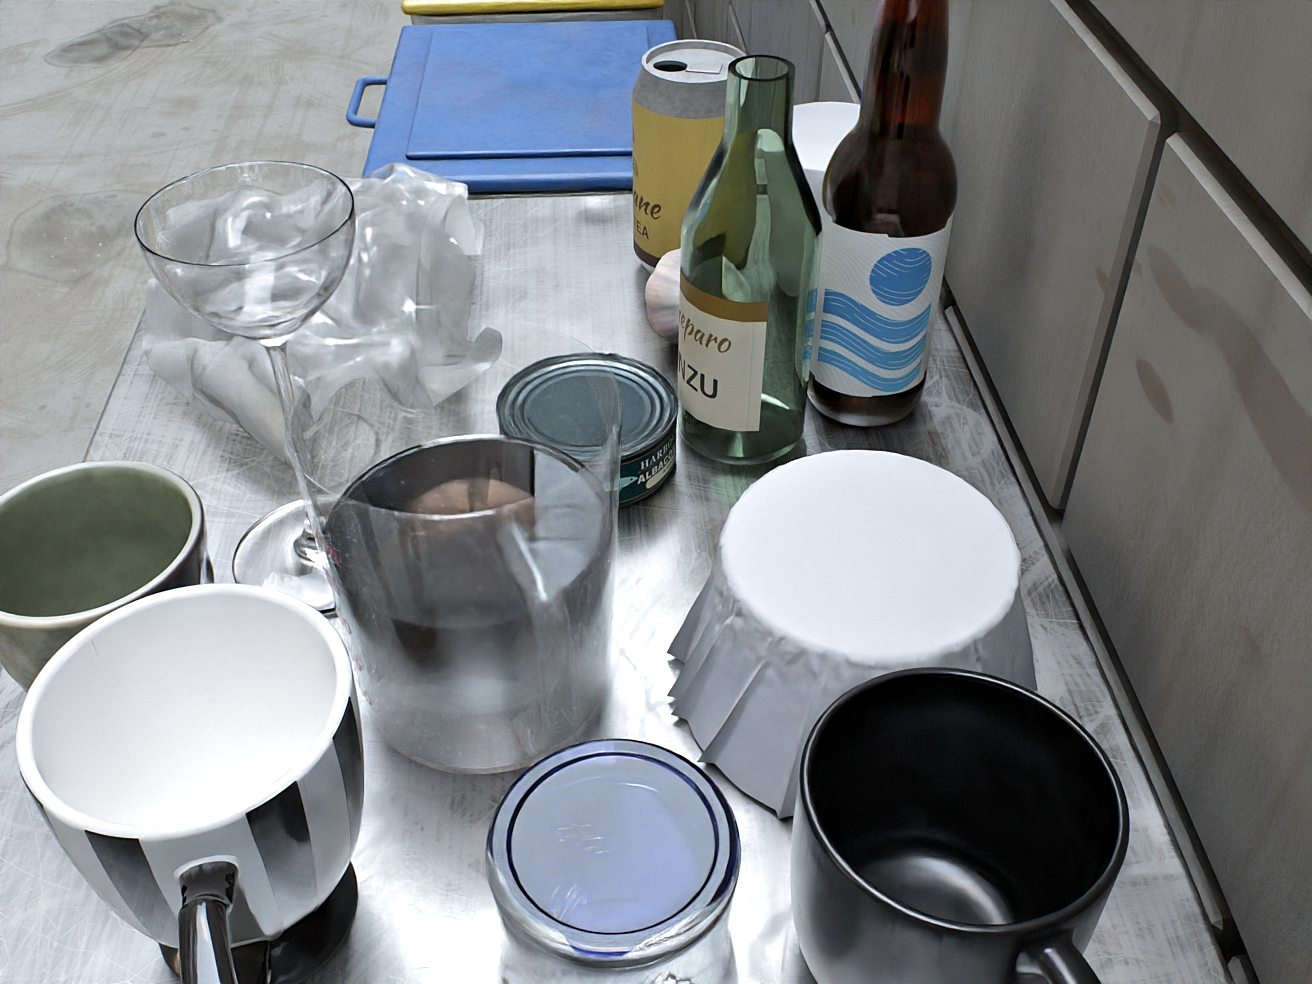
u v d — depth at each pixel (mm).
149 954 432
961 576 467
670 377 678
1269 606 402
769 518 488
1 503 471
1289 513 388
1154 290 472
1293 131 373
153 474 484
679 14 2306
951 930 339
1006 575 468
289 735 440
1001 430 653
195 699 430
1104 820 375
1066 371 561
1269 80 385
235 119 2752
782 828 469
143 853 342
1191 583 454
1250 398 408
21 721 367
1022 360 615
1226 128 413
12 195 2511
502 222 803
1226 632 430
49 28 3169
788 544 478
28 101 2842
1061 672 524
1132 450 498
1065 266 557
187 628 414
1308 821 382
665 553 577
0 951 432
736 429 603
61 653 387
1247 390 409
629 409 609
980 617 453
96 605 514
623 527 590
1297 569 384
